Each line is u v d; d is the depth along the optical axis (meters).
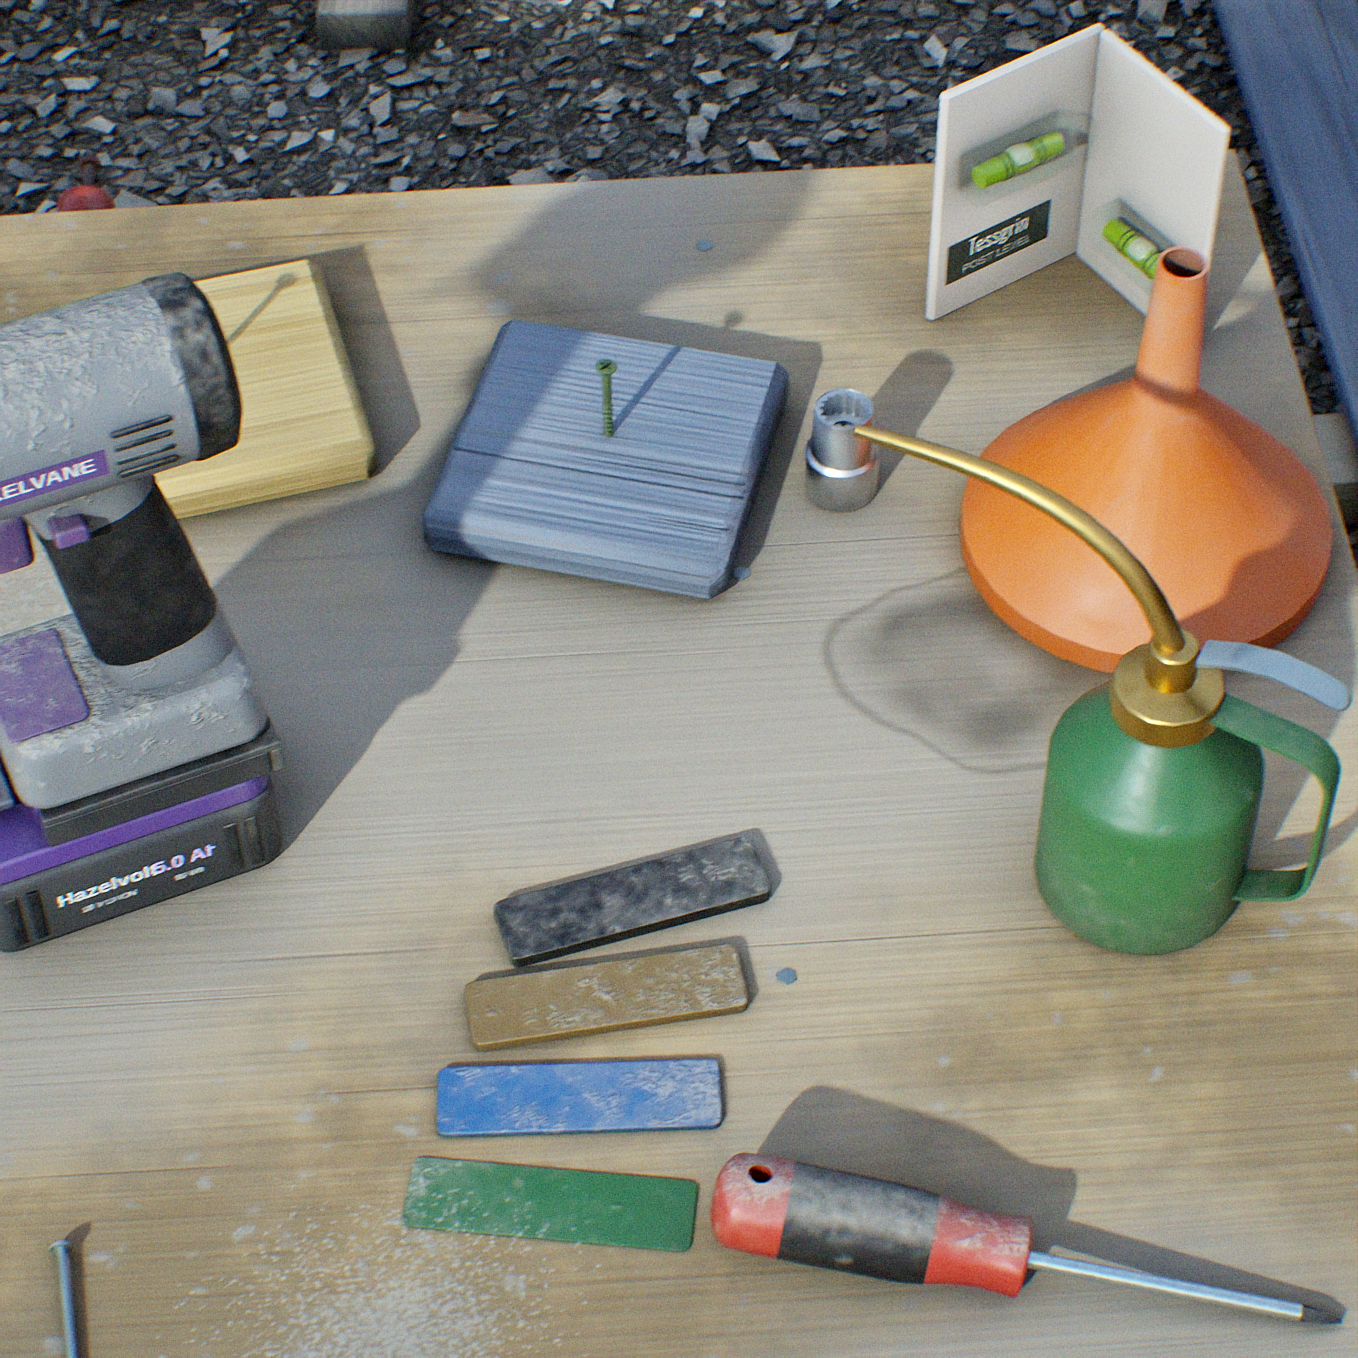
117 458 1.019
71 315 1.019
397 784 1.217
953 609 1.271
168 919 1.176
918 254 1.412
